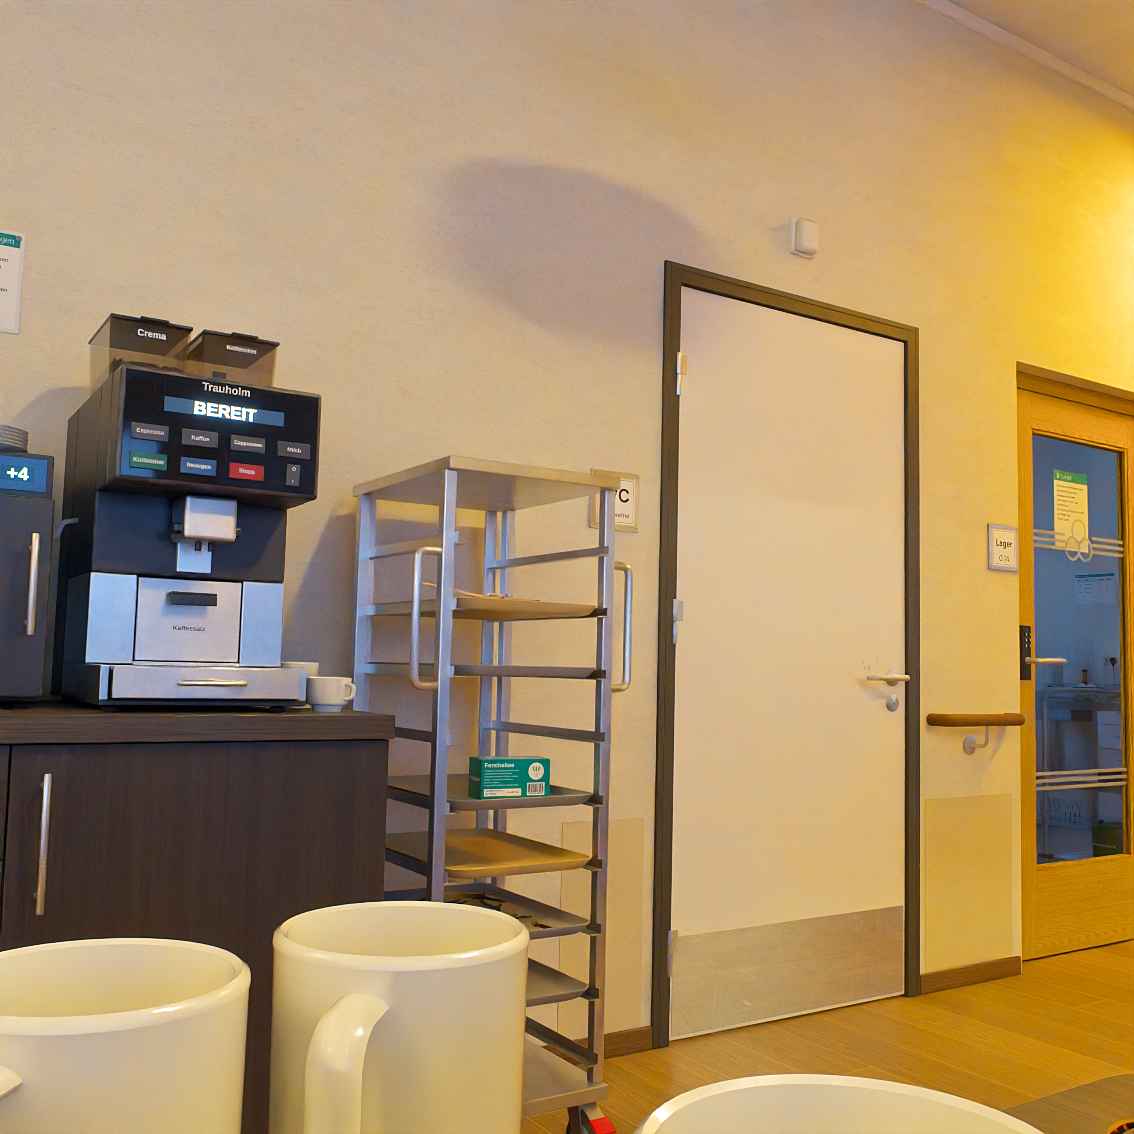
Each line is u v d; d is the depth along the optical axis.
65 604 2.114
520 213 2.889
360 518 2.458
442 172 2.773
